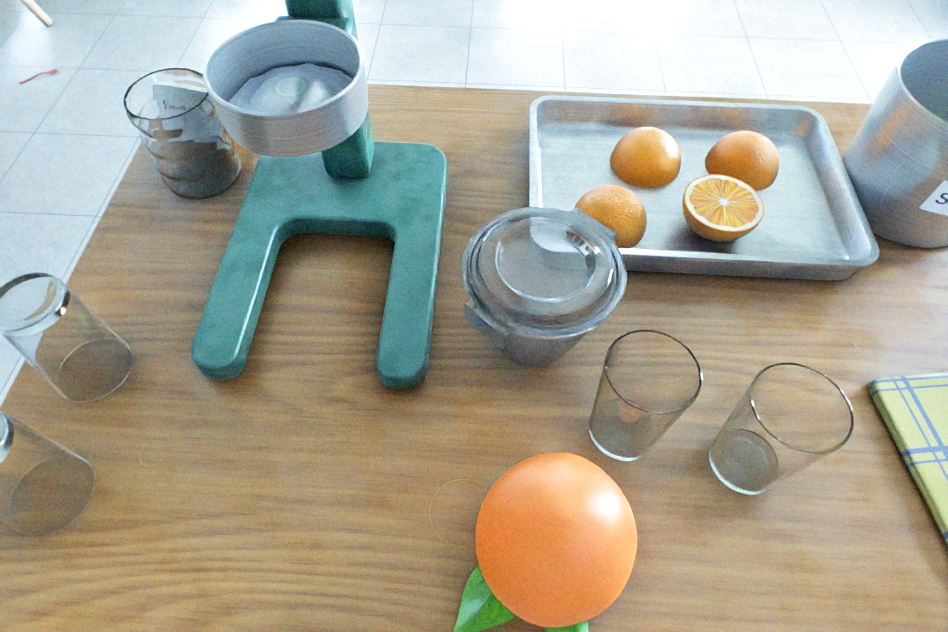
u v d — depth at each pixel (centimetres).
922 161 51.7
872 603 41.0
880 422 48.3
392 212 56.5
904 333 53.0
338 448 47.0
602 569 33.5
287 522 43.8
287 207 56.8
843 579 41.8
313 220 56.5
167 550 42.7
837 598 41.2
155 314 53.9
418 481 45.6
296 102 40.3
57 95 198.5
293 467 46.1
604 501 34.8
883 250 58.3
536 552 33.2
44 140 186.2
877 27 221.8
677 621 40.3
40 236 164.5
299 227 57.3
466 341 52.4
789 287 55.8
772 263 53.2
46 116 192.6
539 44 215.2
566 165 64.1
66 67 207.0
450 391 49.7
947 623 40.3
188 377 50.4
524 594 33.9
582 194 61.8
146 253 57.8
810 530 43.7
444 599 41.0
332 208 56.7
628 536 35.0
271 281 56.0
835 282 56.1
